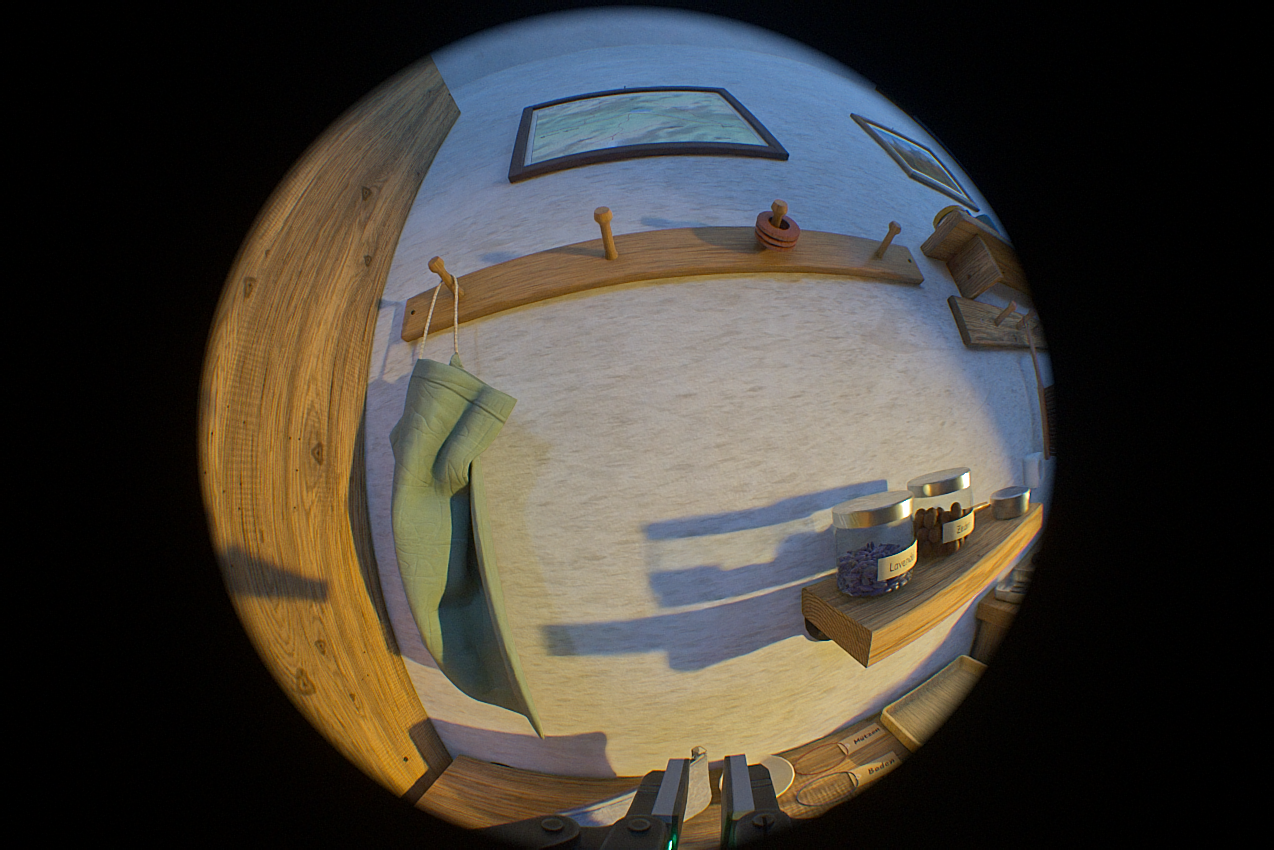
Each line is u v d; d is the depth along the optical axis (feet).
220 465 0.371
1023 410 0.906
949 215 0.763
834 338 1.098
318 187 0.623
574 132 1.392
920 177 1.171
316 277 0.809
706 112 1.364
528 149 1.395
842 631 0.636
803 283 1.142
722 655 0.962
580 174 1.334
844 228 1.175
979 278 0.849
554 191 1.324
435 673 1.017
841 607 0.684
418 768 0.654
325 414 0.945
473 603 0.914
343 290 1.010
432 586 0.770
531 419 1.144
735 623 0.979
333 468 0.966
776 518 1.025
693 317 1.152
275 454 0.646
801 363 1.095
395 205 1.280
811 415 1.064
